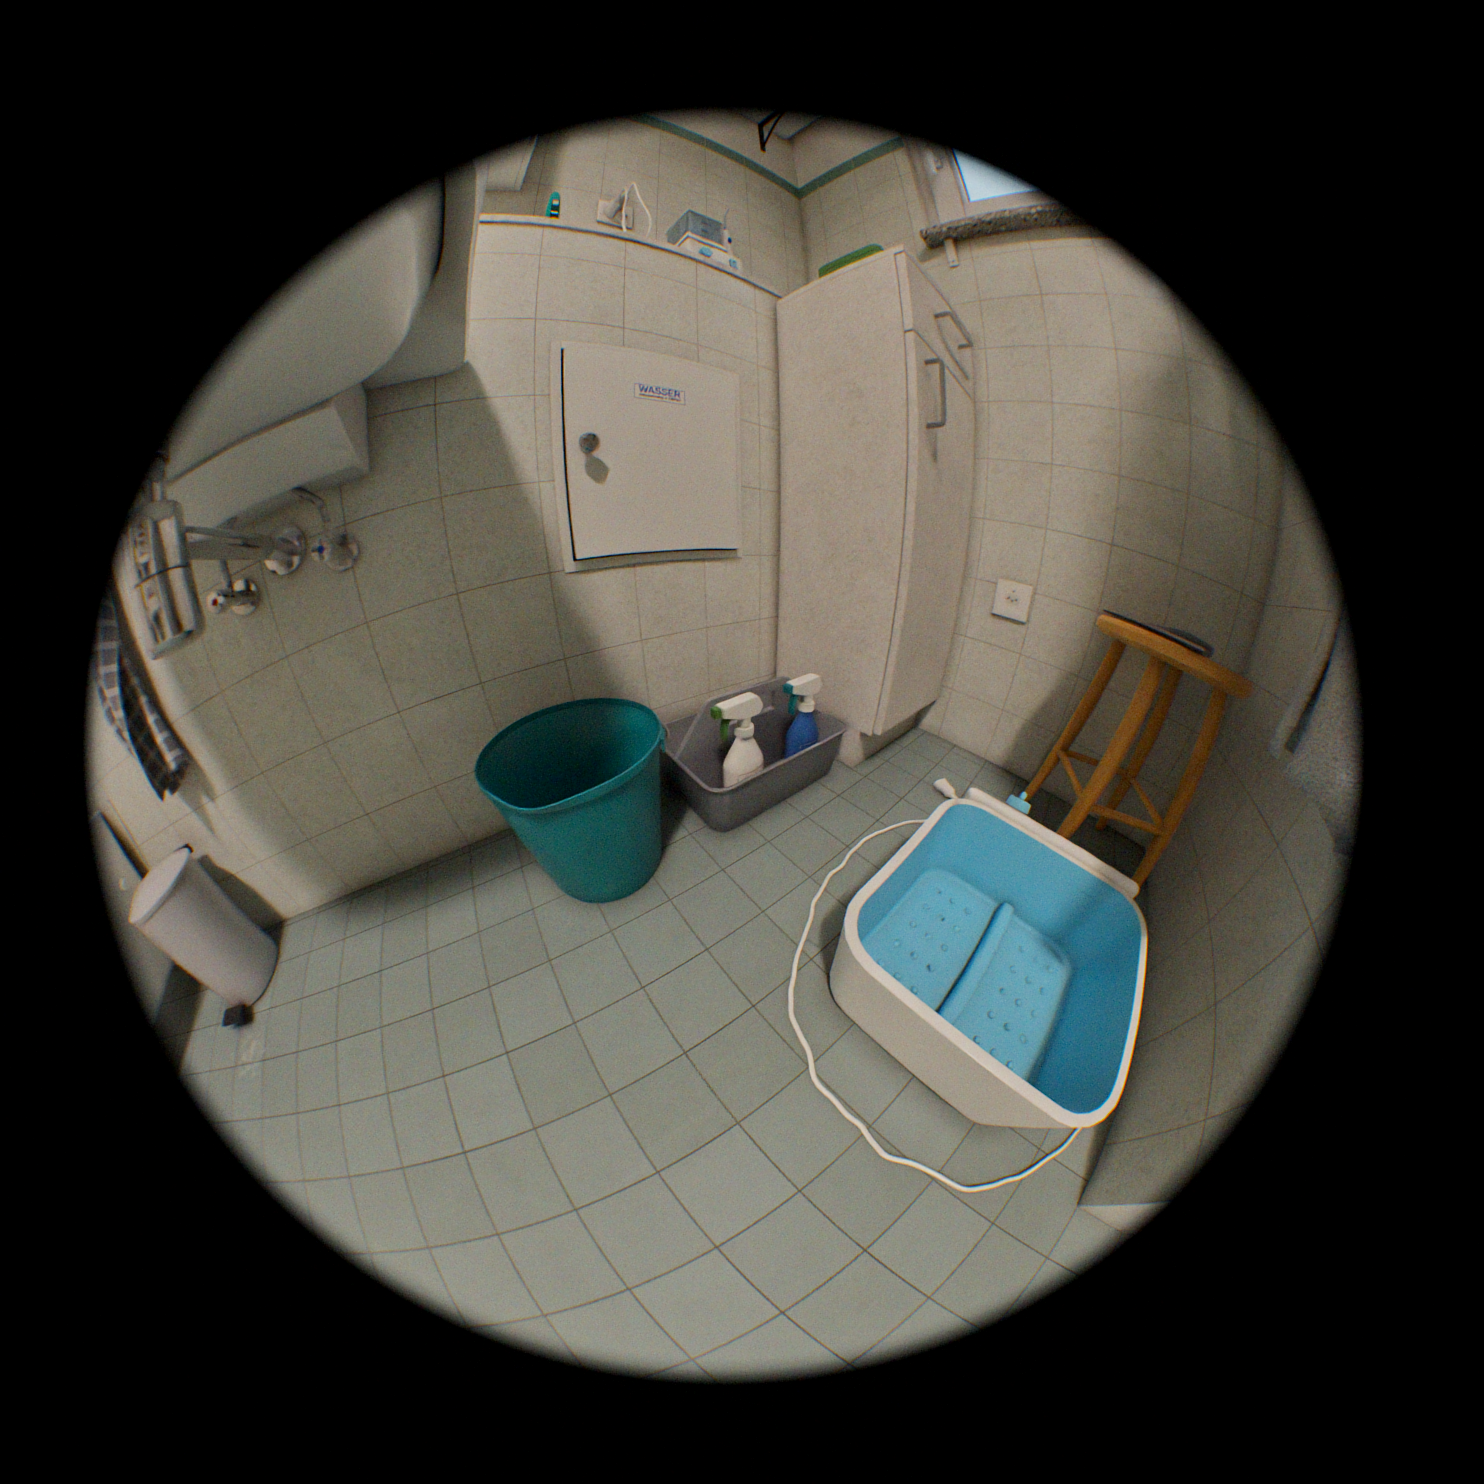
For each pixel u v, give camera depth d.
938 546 0.517
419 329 0.113
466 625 0.413
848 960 0.263
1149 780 0.395
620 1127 0.209
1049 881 0.315
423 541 0.319
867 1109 0.217
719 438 0.484
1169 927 0.217
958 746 0.818
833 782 0.710
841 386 0.395
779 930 0.428
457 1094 0.197
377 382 0.148
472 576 0.388
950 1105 0.197
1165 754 0.355
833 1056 0.276
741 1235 0.113
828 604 0.648
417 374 0.177
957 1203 0.098
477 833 0.553
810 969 0.375
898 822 0.595
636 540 0.503
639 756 0.545
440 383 0.211
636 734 0.529
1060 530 0.421
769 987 0.358
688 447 0.465
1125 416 0.183
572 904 0.461
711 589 0.651
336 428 0.120
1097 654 0.449
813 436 0.495
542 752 0.515
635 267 0.221
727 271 0.278
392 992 0.278
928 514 0.455
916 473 0.393
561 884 0.440
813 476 0.541
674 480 0.485
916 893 0.429
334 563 0.241
